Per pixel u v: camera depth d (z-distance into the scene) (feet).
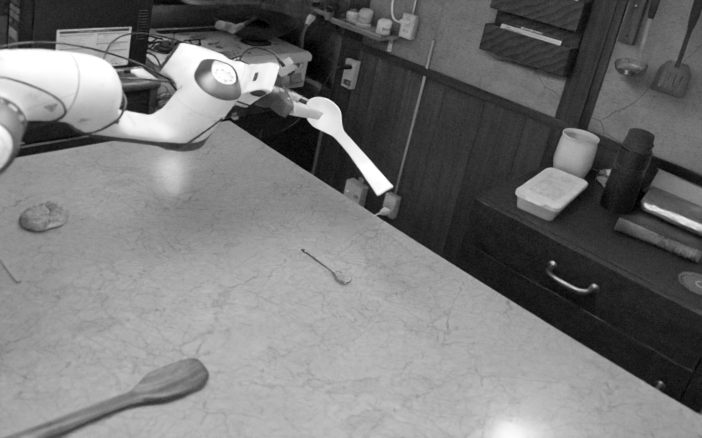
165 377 2.699
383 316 3.422
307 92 7.912
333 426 2.609
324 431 2.574
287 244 3.986
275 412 2.635
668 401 3.041
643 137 4.575
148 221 3.971
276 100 3.672
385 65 7.334
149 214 4.055
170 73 3.309
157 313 3.138
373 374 2.964
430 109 6.879
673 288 3.762
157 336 2.974
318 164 8.200
